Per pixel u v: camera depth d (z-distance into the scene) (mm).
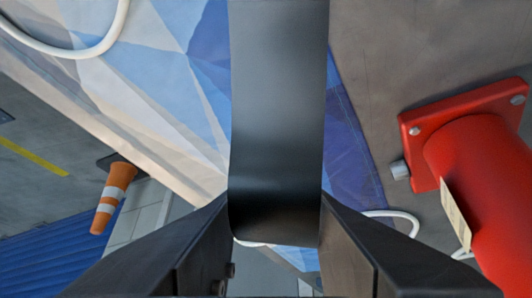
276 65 95
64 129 1518
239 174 100
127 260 61
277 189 98
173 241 70
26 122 1476
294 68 94
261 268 1096
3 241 2569
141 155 299
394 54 210
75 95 236
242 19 93
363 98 242
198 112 252
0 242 2586
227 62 213
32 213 2243
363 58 212
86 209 2201
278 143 99
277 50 94
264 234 107
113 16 186
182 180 334
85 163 1750
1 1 178
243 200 101
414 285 51
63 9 182
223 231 100
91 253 1870
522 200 176
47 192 2005
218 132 272
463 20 190
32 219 2323
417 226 421
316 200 96
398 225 436
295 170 97
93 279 54
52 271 1951
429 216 413
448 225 437
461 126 227
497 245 176
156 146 287
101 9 182
